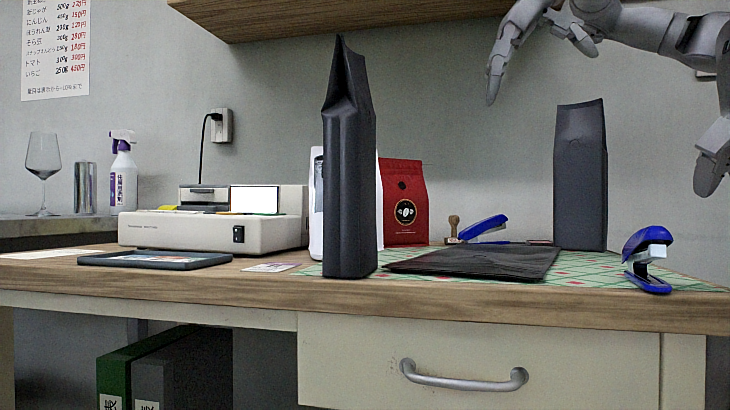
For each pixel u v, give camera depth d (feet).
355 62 1.844
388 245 2.872
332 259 1.637
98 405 2.700
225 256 2.096
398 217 2.874
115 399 2.665
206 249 2.371
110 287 1.856
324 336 1.762
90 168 3.944
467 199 3.496
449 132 3.532
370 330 1.714
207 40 4.100
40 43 4.626
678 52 2.148
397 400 1.686
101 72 4.416
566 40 3.308
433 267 1.736
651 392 1.464
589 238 2.577
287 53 3.892
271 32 3.766
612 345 1.496
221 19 3.495
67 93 4.526
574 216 2.642
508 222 3.417
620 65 3.213
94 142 4.436
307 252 2.627
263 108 3.951
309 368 1.779
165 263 1.861
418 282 1.574
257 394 3.965
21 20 4.704
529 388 1.564
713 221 3.059
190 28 4.148
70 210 4.516
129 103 4.326
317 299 1.617
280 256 2.409
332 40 3.785
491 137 3.449
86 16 4.466
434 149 3.563
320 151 2.606
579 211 2.623
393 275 1.720
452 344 1.634
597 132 2.577
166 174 4.212
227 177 4.043
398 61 3.638
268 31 3.744
